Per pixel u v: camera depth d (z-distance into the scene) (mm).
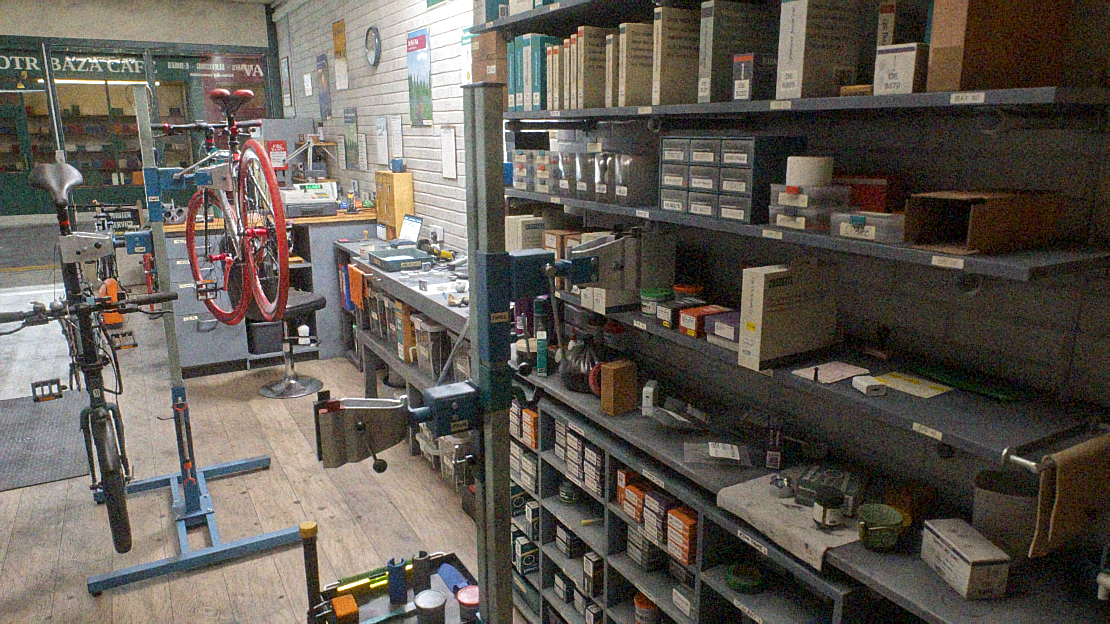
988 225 1140
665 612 2002
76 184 2895
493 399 1464
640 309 1975
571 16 2144
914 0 1499
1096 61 1239
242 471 3847
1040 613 1215
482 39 2444
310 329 5849
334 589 1809
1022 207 1178
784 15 1364
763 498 1592
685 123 1795
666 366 2363
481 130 1358
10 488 3661
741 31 1563
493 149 1364
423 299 3495
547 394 2413
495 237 1402
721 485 1654
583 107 1990
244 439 4244
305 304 4823
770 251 1918
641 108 1756
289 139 7550
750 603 1624
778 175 1520
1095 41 1236
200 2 8281
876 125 1607
